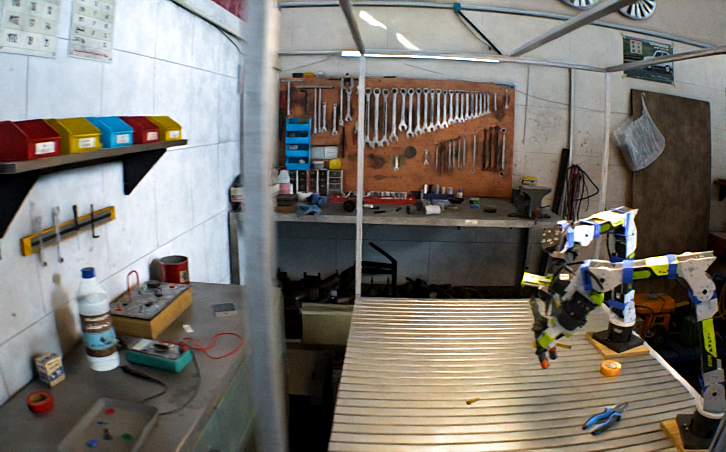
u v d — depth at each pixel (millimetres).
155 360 983
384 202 2677
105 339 938
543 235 1184
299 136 2965
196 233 1947
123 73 1269
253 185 351
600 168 2925
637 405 1050
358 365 1367
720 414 784
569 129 2893
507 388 1216
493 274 3100
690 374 2403
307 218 2330
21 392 782
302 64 2921
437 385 1256
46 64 894
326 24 2865
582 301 957
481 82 2848
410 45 2861
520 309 1791
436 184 2983
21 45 786
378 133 2946
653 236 2855
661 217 2842
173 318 1260
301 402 1716
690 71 2740
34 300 893
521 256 3050
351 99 2916
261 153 342
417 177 2982
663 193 2829
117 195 1295
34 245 885
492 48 2831
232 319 1307
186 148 1808
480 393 1199
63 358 966
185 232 1831
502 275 3098
